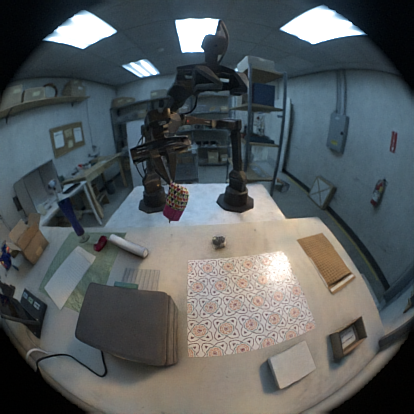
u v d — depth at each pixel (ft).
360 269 3.525
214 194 2.888
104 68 4.259
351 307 0.748
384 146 2.426
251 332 0.842
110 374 0.399
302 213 6.936
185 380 0.509
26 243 0.918
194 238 1.739
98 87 6.170
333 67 2.932
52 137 3.794
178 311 1.018
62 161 5.002
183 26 2.327
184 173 7.042
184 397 0.368
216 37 0.447
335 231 5.602
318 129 6.723
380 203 3.233
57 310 0.697
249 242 1.668
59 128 4.105
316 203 7.573
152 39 2.953
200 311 1.023
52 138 3.814
